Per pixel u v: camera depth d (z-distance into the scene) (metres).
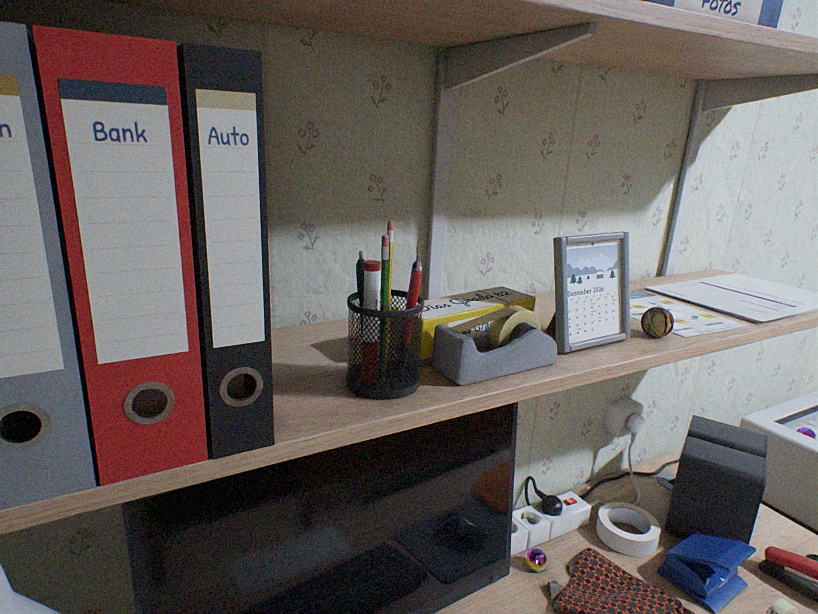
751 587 0.993
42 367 0.383
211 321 0.430
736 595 0.974
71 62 0.342
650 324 0.786
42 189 0.354
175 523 0.544
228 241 0.418
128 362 0.410
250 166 0.410
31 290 0.367
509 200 0.926
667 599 0.917
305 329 0.767
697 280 1.120
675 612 0.897
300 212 0.754
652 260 1.158
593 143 0.981
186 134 0.397
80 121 0.353
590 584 0.973
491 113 0.859
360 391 0.582
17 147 0.342
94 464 0.443
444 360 0.633
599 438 1.249
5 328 0.366
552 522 1.070
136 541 0.528
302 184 0.744
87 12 0.581
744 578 1.013
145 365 0.416
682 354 0.766
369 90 0.752
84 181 0.363
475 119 0.848
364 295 0.576
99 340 0.395
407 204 0.832
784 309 0.949
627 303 0.770
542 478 1.189
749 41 0.644
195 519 0.554
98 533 0.746
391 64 0.757
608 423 1.234
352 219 0.795
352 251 0.810
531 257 0.988
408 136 0.800
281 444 0.493
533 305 0.760
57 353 0.385
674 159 1.099
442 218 0.852
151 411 0.451
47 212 0.359
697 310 0.935
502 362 0.638
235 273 0.428
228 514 0.573
